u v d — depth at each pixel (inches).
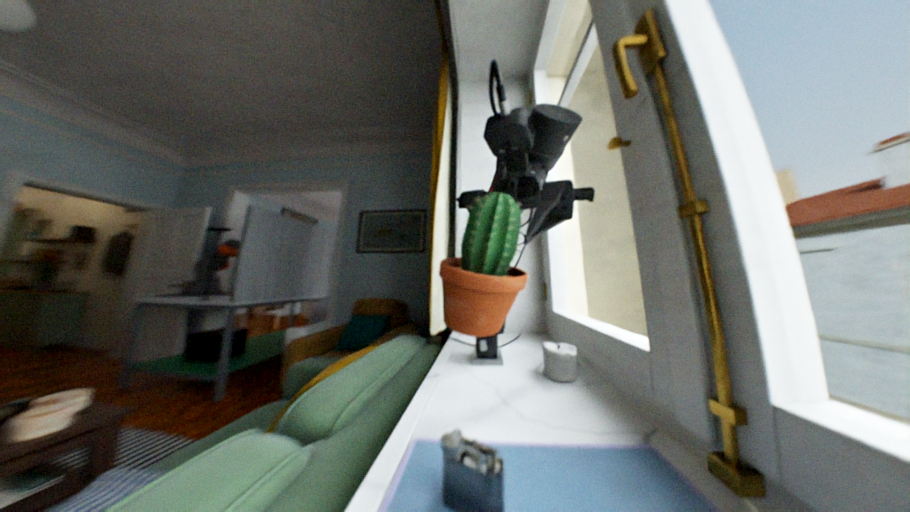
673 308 9.02
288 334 59.83
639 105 10.71
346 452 11.80
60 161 67.22
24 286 94.11
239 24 49.20
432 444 9.44
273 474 9.12
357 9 47.51
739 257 6.86
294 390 36.37
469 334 7.29
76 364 72.40
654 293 10.58
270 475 8.93
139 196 87.46
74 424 25.36
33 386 54.91
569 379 15.53
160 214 90.72
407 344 29.64
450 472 6.70
